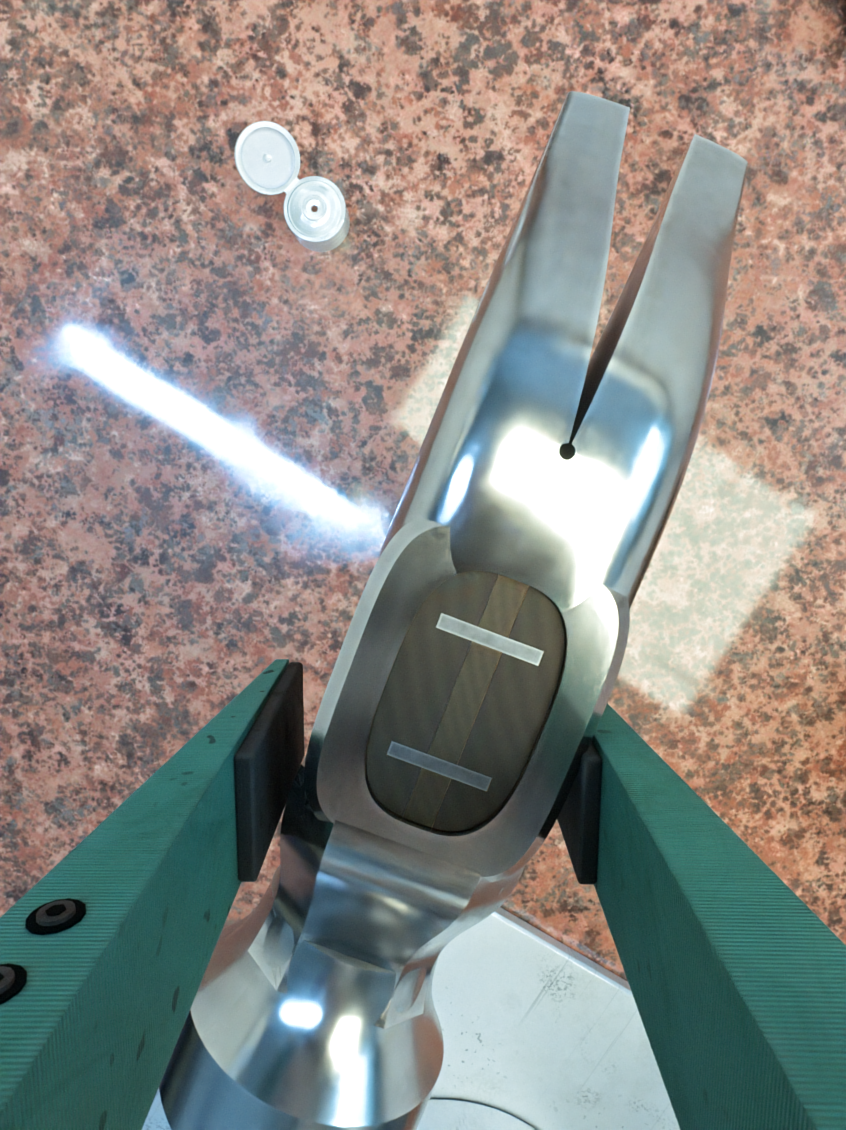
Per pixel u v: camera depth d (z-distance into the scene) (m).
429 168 0.308
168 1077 0.098
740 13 0.299
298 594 0.331
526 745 0.079
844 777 0.339
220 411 0.322
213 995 0.098
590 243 0.082
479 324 0.078
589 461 0.074
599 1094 0.350
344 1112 0.090
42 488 0.327
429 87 0.304
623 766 0.075
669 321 0.079
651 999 0.061
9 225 0.313
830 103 0.303
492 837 0.080
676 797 0.068
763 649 0.332
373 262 0.313
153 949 0.056
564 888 0.348
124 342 0.318
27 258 0.315
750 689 0.334
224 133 0.307
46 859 0.349
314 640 0.334
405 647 0.078
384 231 0.311
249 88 0.305
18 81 0.306
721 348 0.315
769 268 0.311
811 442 0.320
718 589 0.329
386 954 0.093
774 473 0.322
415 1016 0.099
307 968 0.093
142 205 0.311
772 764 0.338
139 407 0.322
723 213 0.093
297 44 0.303
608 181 0.090
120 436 0.324
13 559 0.331
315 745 0.079
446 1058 0.349
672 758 0.339
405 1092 0.096
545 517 0.075
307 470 0.324
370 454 0.323
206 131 0.307
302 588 0.331
